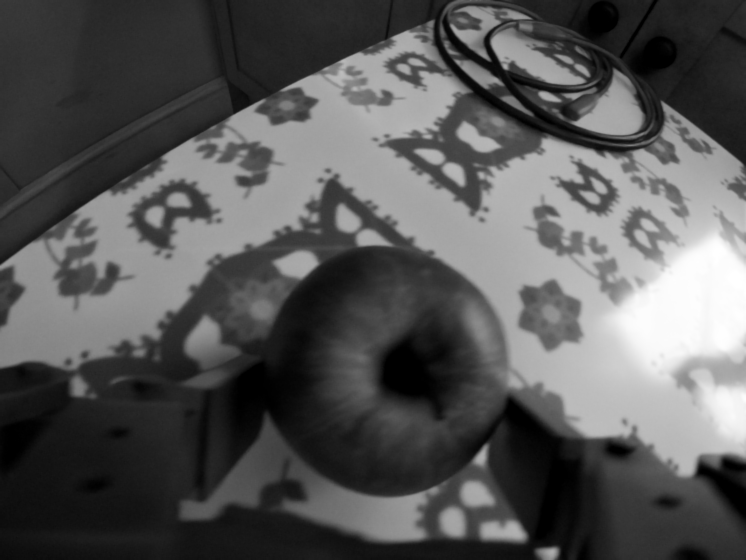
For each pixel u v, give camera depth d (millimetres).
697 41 324
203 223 153
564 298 154
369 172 174
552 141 200
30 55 681
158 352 127
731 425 135
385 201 167
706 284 167
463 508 115
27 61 684
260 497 111
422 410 75
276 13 785
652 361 145
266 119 184
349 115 191
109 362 123
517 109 201
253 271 145
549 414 77
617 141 204
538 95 219
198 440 66
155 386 57
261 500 110
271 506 110
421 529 111
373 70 211
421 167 179
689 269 170
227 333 133
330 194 166
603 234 173
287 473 115
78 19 709
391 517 112
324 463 75
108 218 149
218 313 136
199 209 156
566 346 144
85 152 944
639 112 228
